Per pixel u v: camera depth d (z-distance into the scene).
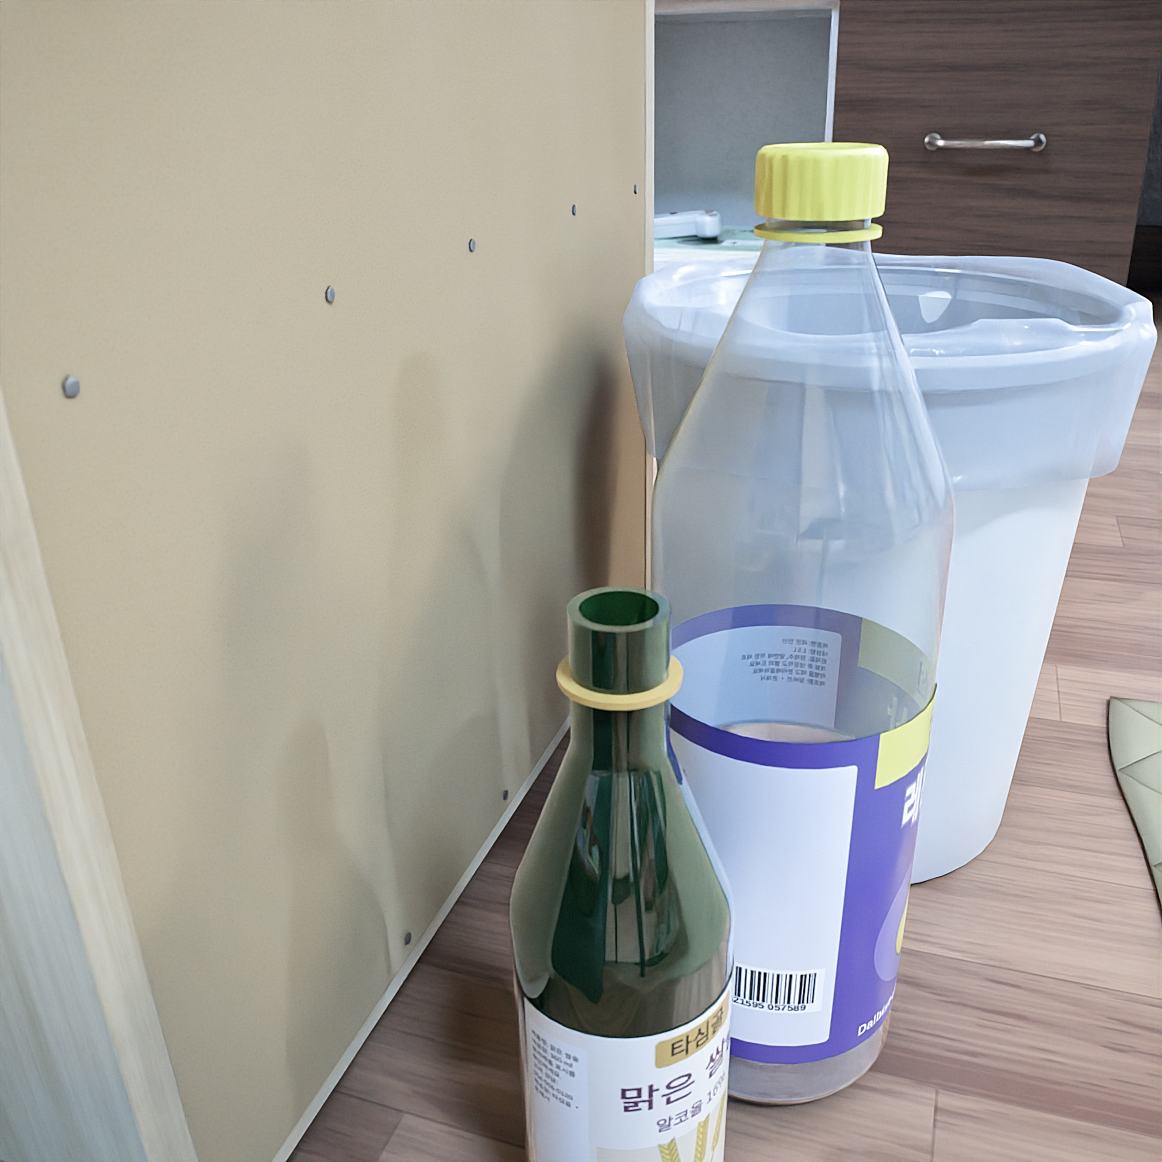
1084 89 1.333
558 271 0.454
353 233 0.302
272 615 0.287
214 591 0.263
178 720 0.255
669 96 1.849
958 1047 0.404
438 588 0.381
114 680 0.233
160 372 0.235
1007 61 1.349
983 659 0.433
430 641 0.380
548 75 0.419
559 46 0.426
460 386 0.379
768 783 0.320
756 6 1.436
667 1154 0.303
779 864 0.331
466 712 0.417
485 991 0.437
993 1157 0.361
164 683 0.249
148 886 0.251
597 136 0.480
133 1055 0.251
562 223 0.452
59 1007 0.245
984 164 1.405
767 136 1.823
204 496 0.255
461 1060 0.406
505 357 0.413
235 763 0.279
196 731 0.262
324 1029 0.339
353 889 0.347
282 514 0.286
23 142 0.193
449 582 0.389
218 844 0.276
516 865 0.507
